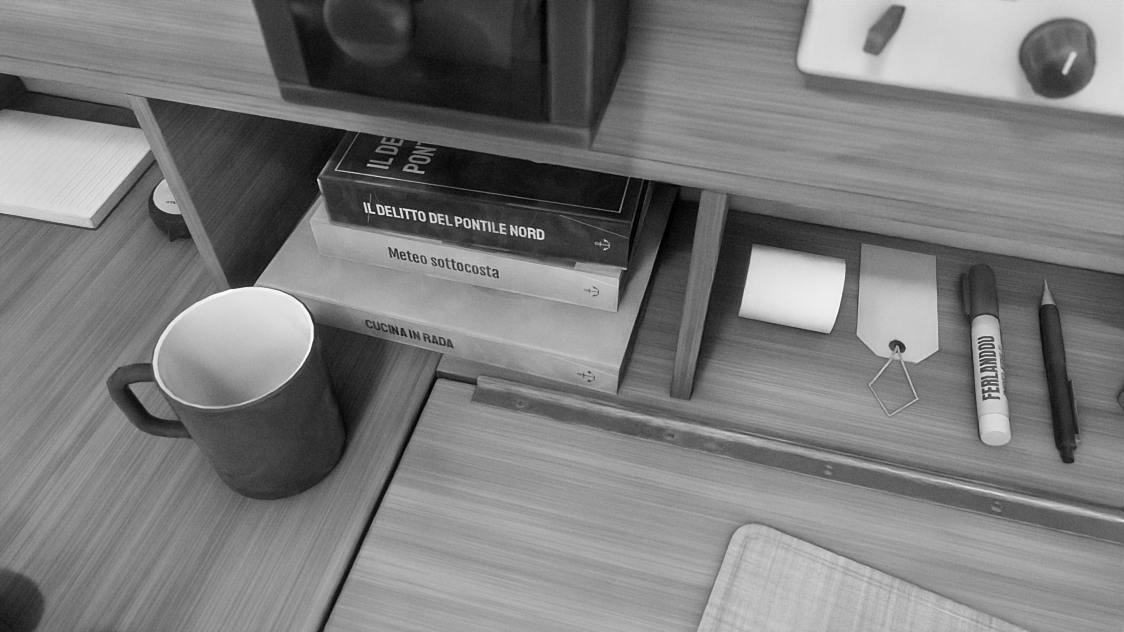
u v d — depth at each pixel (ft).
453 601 1.399
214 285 1.871
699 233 1.327
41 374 1.711
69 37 1.365
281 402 1.327
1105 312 1.806
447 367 1.718
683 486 1.537
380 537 1.474
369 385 1.689
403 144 1.721
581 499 1.521
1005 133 1.069
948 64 0.967
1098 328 1.777
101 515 1.504
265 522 1.494
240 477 1.450
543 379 1.697
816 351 1.740
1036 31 0.906
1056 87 0.898
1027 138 1.066
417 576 1.427
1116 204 1.102
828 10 0.957
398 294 1.743
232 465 1.418
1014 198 1.135
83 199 2.006
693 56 1.102
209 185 1.642
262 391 1.634
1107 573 1.425
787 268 1.687
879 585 1.402
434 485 1.541
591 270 1.649
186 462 1.575
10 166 2.088
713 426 1.600
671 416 1.617
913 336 1.760
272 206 1.880
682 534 1.475
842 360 1.725
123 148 2.132
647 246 1.832
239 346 1.533
